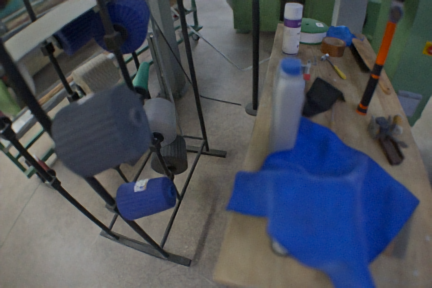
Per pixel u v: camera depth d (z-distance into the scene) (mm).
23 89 324
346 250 286
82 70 754
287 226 320
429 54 1084
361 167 452
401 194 416
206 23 3391
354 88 695
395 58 1281
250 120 1787
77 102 392
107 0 1651
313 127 540
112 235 1113
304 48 900
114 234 1072
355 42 821
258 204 428
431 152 1426
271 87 716
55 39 615
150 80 2315
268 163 495
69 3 587
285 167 474
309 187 365
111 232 1078
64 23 410
